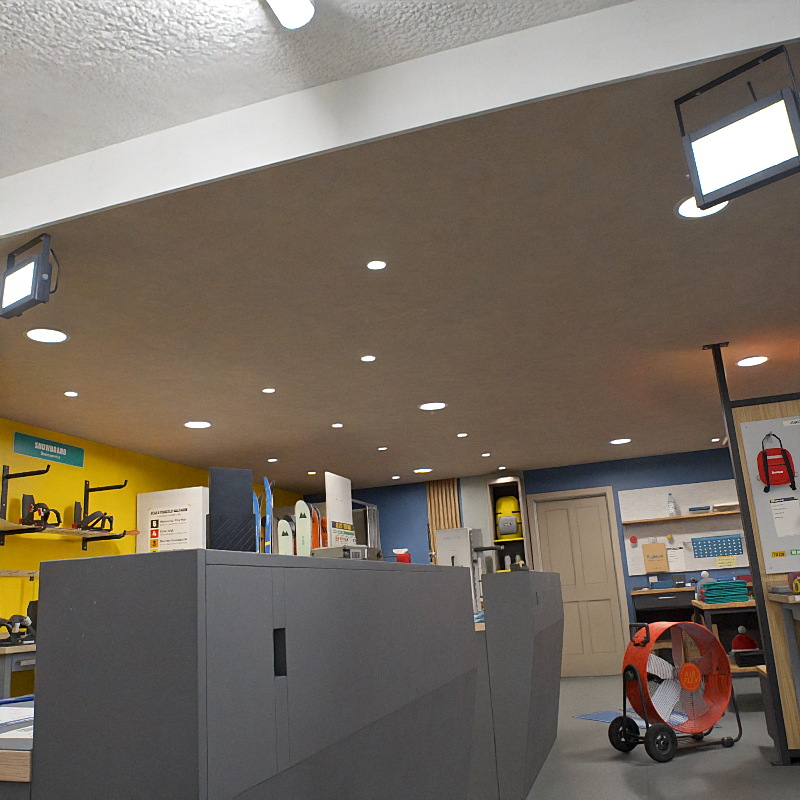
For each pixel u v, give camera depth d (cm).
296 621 113.8
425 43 212.3
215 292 316.3
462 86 210.9
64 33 197.8
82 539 547.9
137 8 191.6
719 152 193.8
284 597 111.2
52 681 92.7
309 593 119.8
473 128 214.9
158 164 239.8
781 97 182.8
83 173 249.6
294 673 110.7
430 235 278.7
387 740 147.1
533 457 778.0
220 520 125.8
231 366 416.0
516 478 828.2
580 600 820.1
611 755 430.6
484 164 233.9
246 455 667.6
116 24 196.4
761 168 185.4
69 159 253.4
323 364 423.6
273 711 102.9
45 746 90.9
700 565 778.6
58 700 91.8
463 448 702.4
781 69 195.8
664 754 404.1
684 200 262.9
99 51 205.7
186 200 242.8
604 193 256.0
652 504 807.6
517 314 365.8
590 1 199.8
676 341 424.0
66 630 93.7
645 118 214.8
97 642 91.9
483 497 869.2
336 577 131.5
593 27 202.3
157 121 238.3
